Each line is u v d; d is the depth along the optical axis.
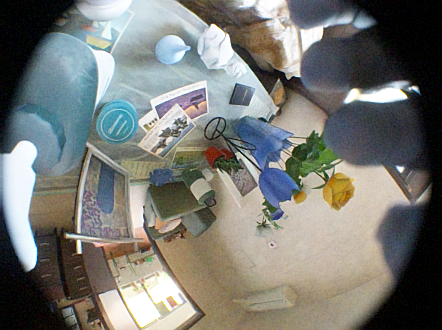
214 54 0.178
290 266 1.024
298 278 0.928
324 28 0.439
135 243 0.207
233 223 1.565
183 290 1.402
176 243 2.116
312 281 0.802
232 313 1.287
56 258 0.450
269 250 1.223
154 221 1.415
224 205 1.653
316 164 0.176
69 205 0.752
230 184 0.565
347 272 0.552
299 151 0.295
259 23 0.387
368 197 0.552
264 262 1.253
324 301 0.601
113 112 0.158
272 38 0.429
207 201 0.435
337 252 0.694
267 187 0.273
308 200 0.974
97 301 0.355
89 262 0.618
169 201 1.312
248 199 0.561
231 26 0.476
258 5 0.253
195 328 0.888
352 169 0.677
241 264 1.481
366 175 0.577
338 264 0.652
